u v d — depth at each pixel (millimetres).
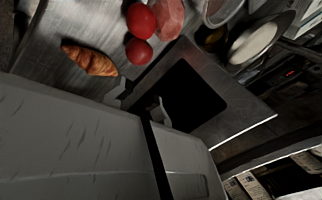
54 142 54
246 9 435
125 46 322
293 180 2364
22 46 250
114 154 68
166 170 90
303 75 2277
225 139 245
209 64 293
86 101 72
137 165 75
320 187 1579
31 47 249
